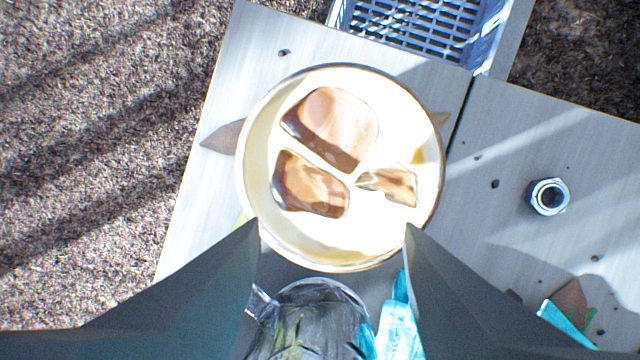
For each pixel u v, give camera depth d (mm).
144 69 1063
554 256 276
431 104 272
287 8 1031
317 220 150
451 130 273
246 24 275
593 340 280
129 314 76
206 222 288
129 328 72
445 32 857
